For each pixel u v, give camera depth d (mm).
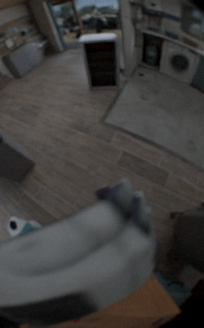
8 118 1954
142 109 1408
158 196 970
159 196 967
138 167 1137
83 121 1515
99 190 106
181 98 1351
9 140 1104
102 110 1528
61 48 2894
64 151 1395
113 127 1386
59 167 1328
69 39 3943
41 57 2944
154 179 1047
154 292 169
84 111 1584
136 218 55
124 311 89
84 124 1492
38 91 2082
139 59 1725
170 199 919
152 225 66
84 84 1858
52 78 2197
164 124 1252
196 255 289
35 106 1883
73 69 2199
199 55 718
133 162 1170
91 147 1342
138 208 65
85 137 1411
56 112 1694
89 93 1726
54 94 1906
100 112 1520
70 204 1139
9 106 2136
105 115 1483
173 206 881
